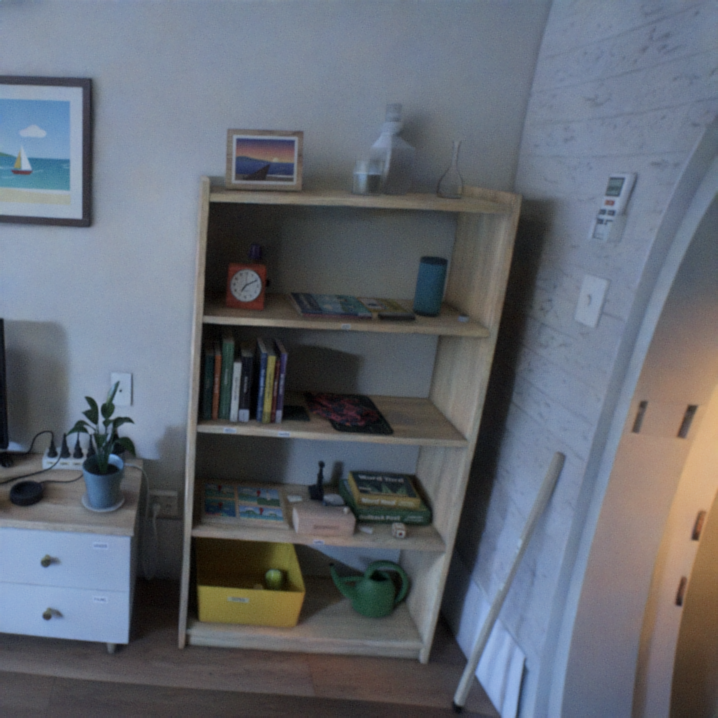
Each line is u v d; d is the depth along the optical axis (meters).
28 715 1.642
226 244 1.826
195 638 1.900
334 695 1.728
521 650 1.598
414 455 1.971
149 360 1.975
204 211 1.505
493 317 1.524
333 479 2.018
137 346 1.964
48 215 1.854
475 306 1.623
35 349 1.995
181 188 1.812
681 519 1.394
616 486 1.354
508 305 1.746
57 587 1.740
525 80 1.652
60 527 1.687
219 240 1.824
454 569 1.979
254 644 1.889
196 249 1.789
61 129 1.779
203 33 1.688
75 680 1.762
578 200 1.441
